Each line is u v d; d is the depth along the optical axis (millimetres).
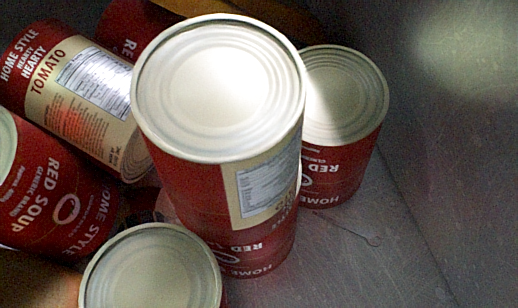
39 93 393
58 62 393
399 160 442
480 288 377
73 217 393
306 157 380
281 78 258
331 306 424
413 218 454
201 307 317
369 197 462
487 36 282
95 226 415
